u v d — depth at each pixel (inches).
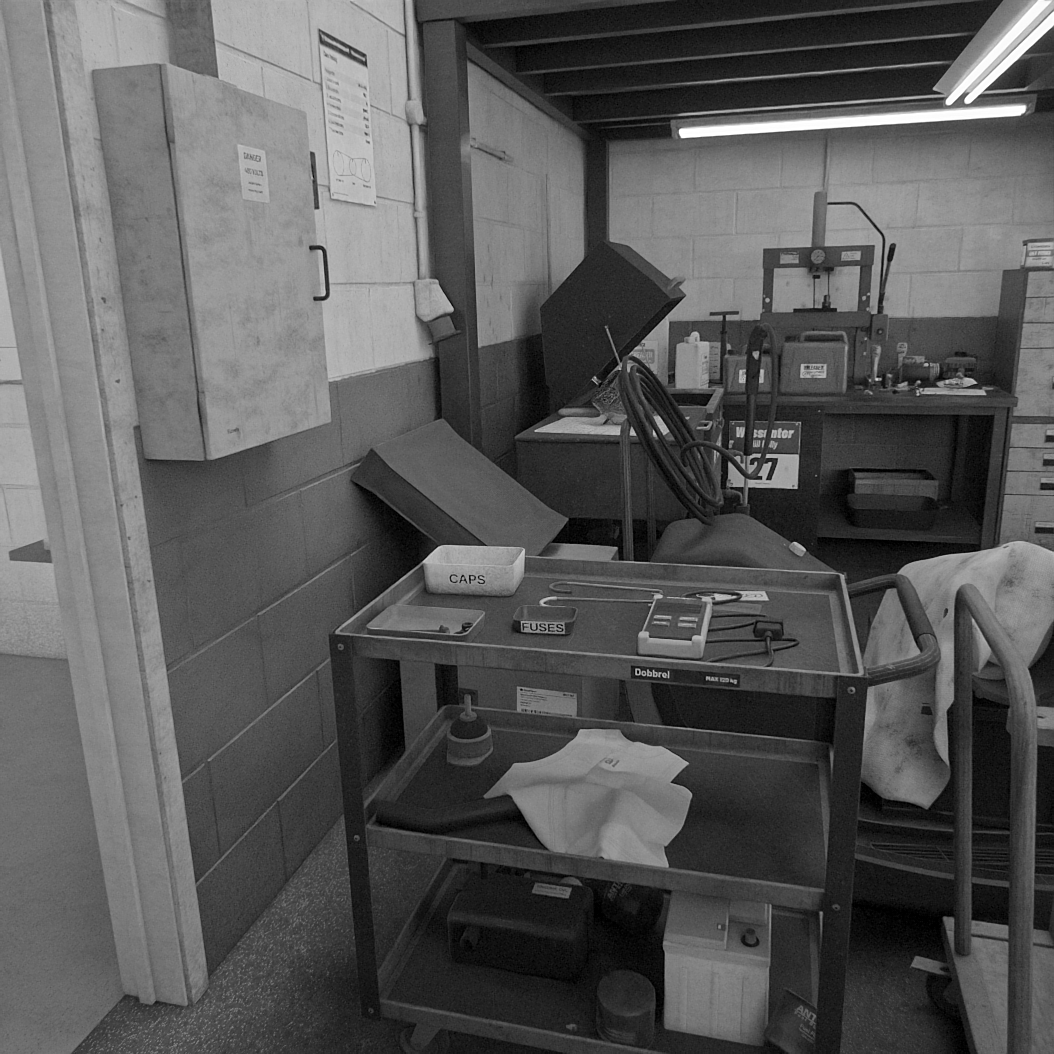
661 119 175.80
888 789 88.52
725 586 64.94
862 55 133.72
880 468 191.86
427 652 53.09
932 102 156.27
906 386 170.65
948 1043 64.17
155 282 58.28
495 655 51.97
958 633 57.95
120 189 57.28
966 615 57.42
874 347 175.08
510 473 148.67
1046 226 177.15
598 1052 57.14
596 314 140.60
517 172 145.31
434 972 64.85
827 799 61.49
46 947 75.86
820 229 169.40
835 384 161.53
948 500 190.59
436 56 102.75
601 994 58.15
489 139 131.05
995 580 83.77
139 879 67.05
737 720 92.38
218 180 59.86
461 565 63.75
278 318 67.74
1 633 138.02
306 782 86.05
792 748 66.90
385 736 103.67
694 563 89.47
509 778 64.92
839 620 58.00
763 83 157.70
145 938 68.30
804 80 155.95
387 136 97.45
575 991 62.77
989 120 175.17
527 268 153.31
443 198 106.58
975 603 52.42
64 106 53.24
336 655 54.44
